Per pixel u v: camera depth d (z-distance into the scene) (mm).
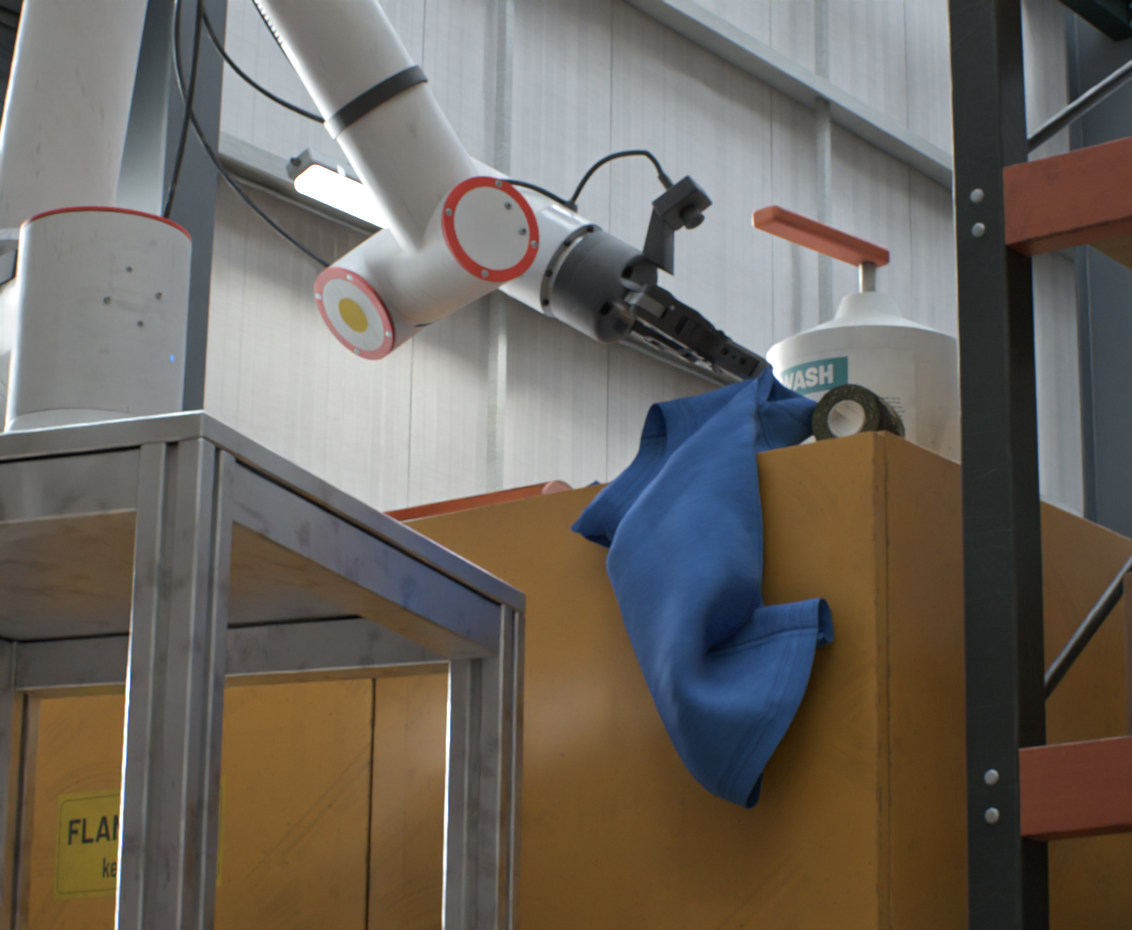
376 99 2012
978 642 1840
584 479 9516
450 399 9026
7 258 1946
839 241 2322
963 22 1959
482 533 2141
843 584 1924
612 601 2047
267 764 2228
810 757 1909
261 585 1903
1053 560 2115
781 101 10893
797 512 1962
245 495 1612
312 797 2190
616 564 1987
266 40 8598
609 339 2138
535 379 9390
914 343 2260
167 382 1857
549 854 2031
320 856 2171
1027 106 12545
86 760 2363
